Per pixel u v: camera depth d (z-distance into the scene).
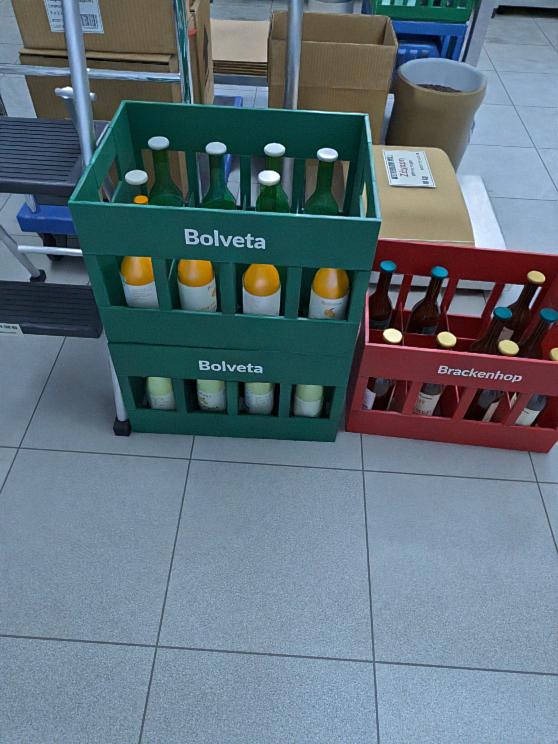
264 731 0.764
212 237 0.722
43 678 0.798
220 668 0.814
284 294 0.923
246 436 1.073
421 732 0.769
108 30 1.046
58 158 0.840
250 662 0.820
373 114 1.505
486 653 0.838
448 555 0.937
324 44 1.375
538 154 1.855
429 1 1.542
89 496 0.988
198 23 1.308
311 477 1.027
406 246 1.093
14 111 1.941
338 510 0.985
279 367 0.912
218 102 1.658
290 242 0.720
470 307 1.346
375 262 1.131
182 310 0.832
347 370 0.911
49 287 0.991
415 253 1.103
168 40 1.057
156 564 0.912
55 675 0.801
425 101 1.467
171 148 0.939
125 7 1.016
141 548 0.928
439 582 0.907
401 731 0.769
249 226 0.705
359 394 1.000
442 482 1.028
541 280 1.058
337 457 1.057
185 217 0.700
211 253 0.742
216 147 0.872
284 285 0.908
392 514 0.983
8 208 1.558
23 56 1.074
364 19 1.524
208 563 0.915
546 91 2.191
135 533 0.945
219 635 0.843
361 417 1.052
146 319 0.845
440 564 0.926
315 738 0.761
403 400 1.052
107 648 0.827
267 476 1.025
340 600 0.883
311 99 1.481
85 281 1.365
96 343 1.231
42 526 0.948
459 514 0.987
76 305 0.962
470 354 0.894
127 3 1.011
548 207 1.646
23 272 1.380
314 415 1.053
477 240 1.392
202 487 1.006
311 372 0.918
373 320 1.149
